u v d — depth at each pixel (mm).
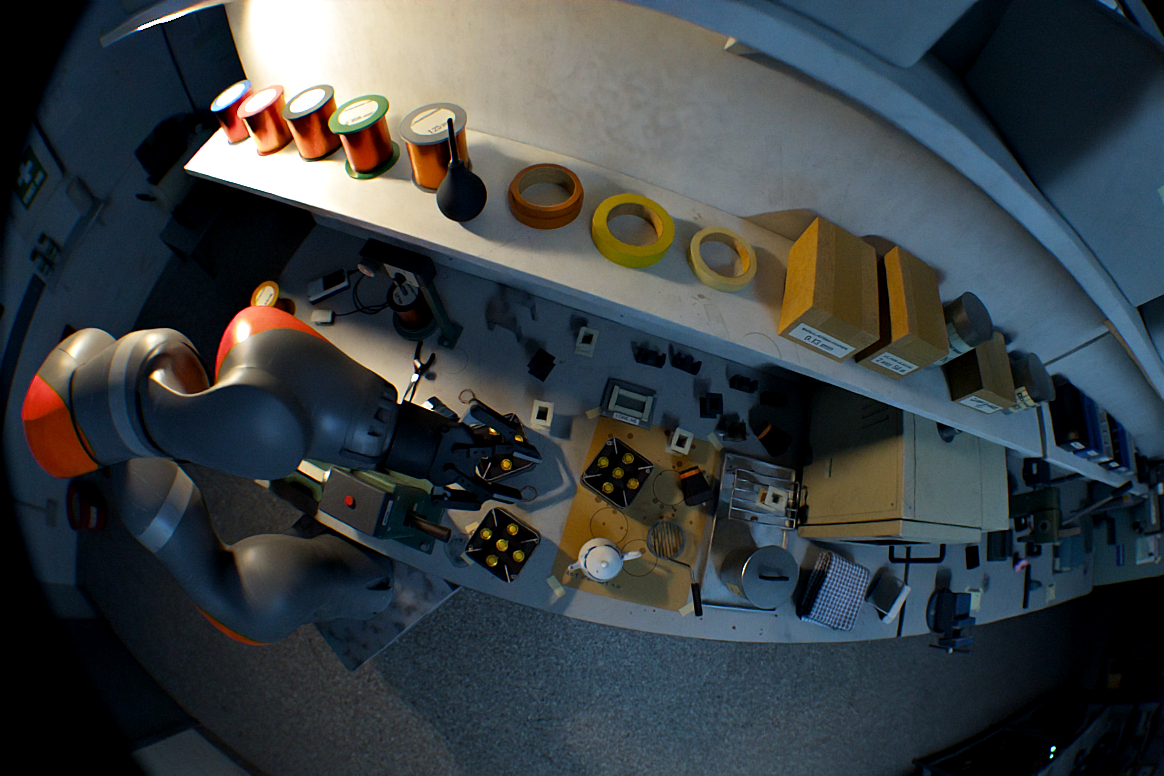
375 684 945
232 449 175
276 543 355
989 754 1140
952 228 502
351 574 535
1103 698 1624
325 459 266
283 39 322
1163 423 760
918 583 916
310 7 287
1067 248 194
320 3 287
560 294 913
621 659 1337
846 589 787
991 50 226
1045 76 171
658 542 786
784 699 1408
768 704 1382
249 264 1405
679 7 147
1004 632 1871
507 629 1261
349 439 270
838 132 431
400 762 792
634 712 1237
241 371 187
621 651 1354
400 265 558
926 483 625
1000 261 520
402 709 936
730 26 152
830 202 532
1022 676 1734
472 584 637
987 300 606
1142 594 2831
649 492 828
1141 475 873
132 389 122
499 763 955
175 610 554
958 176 425
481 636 1213
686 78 413
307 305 726
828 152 461
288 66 374
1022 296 566
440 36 374
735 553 786
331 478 440
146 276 905
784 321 515
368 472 508
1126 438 791
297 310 711
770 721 1341
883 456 685
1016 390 589
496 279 908
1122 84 105
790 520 877
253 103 314
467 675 1116
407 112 491
